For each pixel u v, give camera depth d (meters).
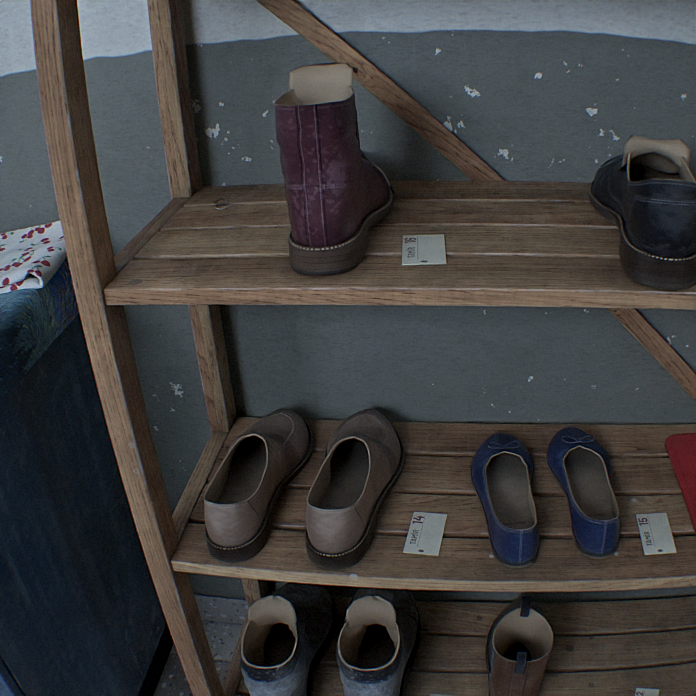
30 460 0.934
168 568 0.928
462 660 1.206
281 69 0.959
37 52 0.641
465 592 1.338
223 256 0.812
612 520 0.850
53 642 0.955
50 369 0.990
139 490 0.871
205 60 0.966
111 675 1.122
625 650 1.171
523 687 0.987
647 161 0.795
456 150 0.955
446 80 0.934
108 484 1.158
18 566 0.888
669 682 1.087
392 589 1.271
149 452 0.876
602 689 1.106
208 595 1.448
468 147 0.971
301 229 0.723
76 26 0.661
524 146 0.957
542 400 1.129
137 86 0.994
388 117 0.969
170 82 0.928
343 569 0.902
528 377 1.114
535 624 1.049
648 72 0.880
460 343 1.106
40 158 1.065
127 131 1.027
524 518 0.936
